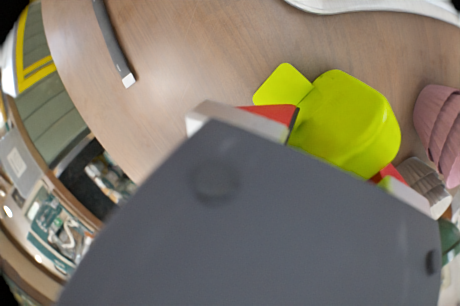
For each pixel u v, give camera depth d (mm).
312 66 81
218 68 90
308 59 78
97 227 549
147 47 81
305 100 87
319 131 58
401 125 88
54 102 395
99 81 98
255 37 75
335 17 57
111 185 834
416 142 92
